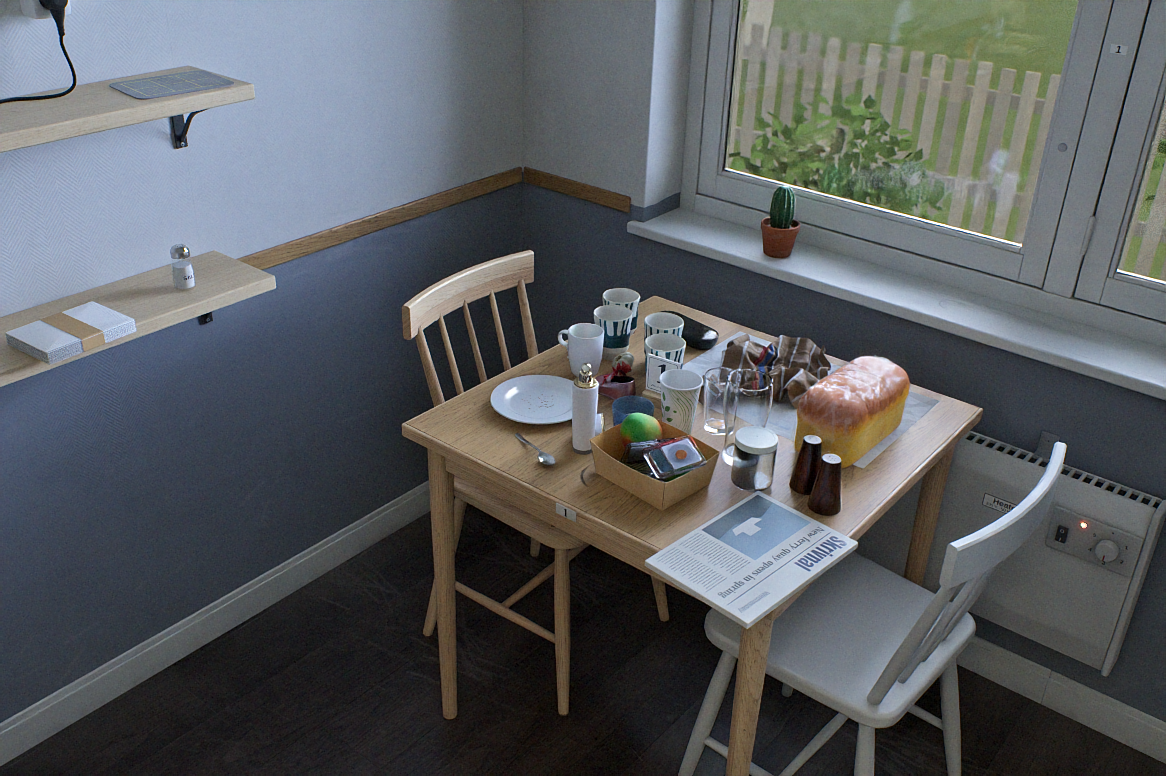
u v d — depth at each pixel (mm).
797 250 2636
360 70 2433
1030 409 2305
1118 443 2214
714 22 2620
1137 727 2400
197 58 2120
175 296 2081
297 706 2452
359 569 2876
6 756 2282
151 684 2495
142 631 2468
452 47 2622
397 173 2616
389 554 2935
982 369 2340
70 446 2178
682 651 2647
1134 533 2159
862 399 1963
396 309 2762
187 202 2204
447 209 2788
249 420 2510
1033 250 2340
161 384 2296
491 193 2897
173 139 2136
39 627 2258
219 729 2386
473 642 2650
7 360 1841
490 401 2126
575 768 2325
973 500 2355
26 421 2089
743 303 2666
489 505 2360
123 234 2119
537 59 2794
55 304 2034
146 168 2112
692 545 1759
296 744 2357
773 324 2633
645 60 2592
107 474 2265
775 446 1882
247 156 2278
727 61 2641
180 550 2477
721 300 2704
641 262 2819
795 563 1727
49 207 1989
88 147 2009
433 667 2572
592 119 2753
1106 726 2446
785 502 1892
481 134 2795
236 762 2309
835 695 1898
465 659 2599
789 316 2596
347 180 2505
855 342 2510
